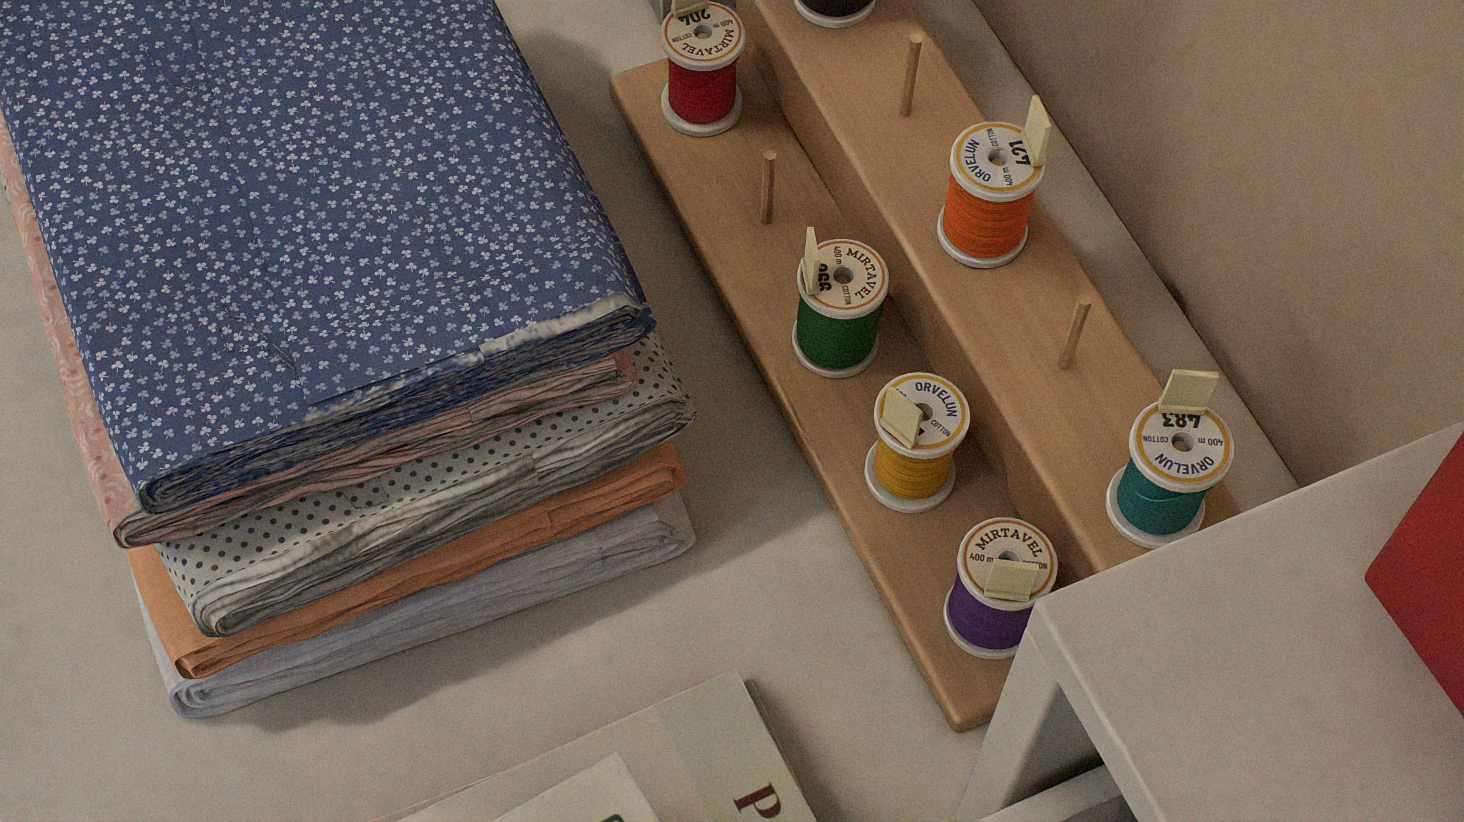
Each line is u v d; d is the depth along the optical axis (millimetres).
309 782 645
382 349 570
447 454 605
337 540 591
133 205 595
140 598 648
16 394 716
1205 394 603
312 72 622
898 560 676
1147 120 730
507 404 592
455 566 632
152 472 549
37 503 694
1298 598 447
